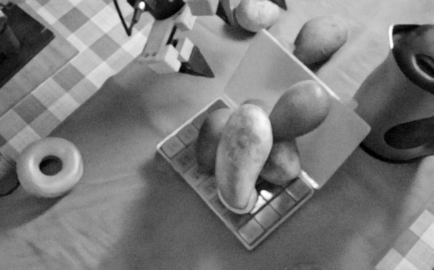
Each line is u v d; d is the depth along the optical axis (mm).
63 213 841
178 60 611
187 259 815
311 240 826
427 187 857
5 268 810
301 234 829
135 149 880
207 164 797
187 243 824
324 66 931
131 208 844
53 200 848
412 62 694
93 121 898
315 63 939
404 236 829
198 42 955
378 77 775
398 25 744
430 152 805
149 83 925
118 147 881
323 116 746
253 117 740
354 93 918
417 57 697
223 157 740
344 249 821
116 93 908
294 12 972
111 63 940
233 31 963
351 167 869
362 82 857
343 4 985
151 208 844
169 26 596
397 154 832
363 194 853
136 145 883
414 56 697
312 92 737
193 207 845
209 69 648
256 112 746
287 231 831
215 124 787
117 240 825
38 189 806
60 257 816
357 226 834
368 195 852
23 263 812
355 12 978
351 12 978
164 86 922
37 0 988
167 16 601
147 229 832
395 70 720
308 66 937
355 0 988
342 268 811
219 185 747
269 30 958
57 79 928
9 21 947
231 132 740
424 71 692
